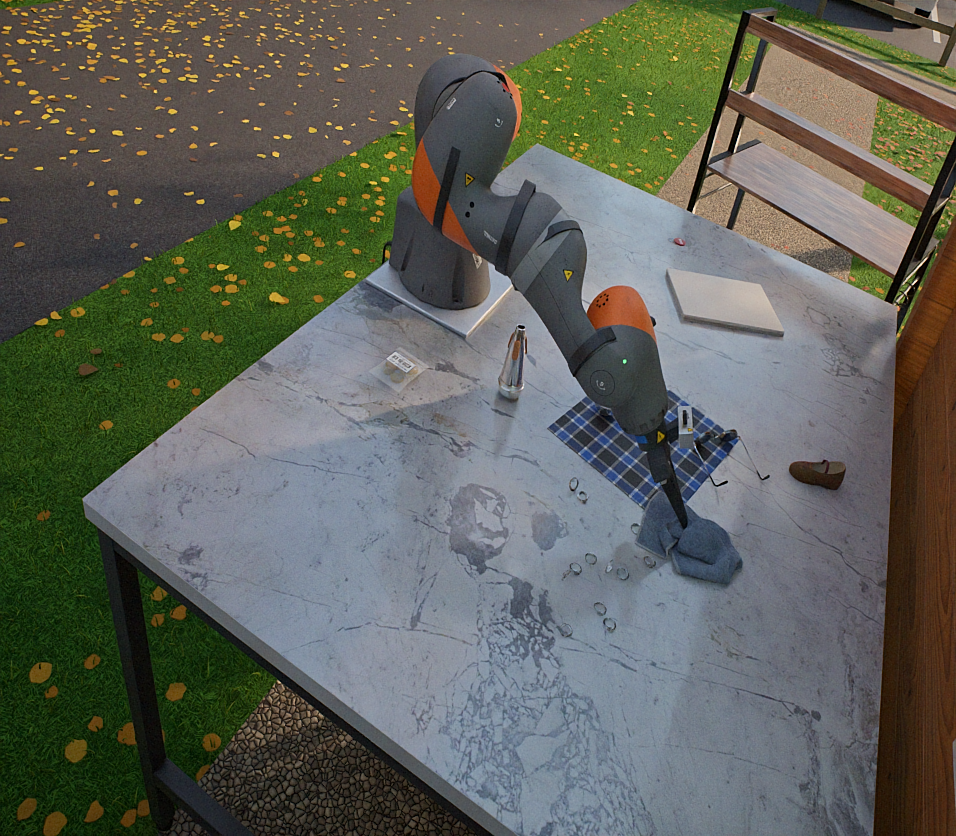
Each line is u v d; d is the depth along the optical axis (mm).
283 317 3157
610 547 1341
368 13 6401
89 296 3004
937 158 6769
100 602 2061
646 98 6242
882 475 1651
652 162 5246
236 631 1109
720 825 1018
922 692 1366
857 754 1136
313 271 3448
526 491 1399
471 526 1311
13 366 2643
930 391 2067
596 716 1099
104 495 1205
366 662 1088
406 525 1284
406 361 1560
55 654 1938
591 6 8158
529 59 6373
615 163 5102
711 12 9205
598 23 7697
